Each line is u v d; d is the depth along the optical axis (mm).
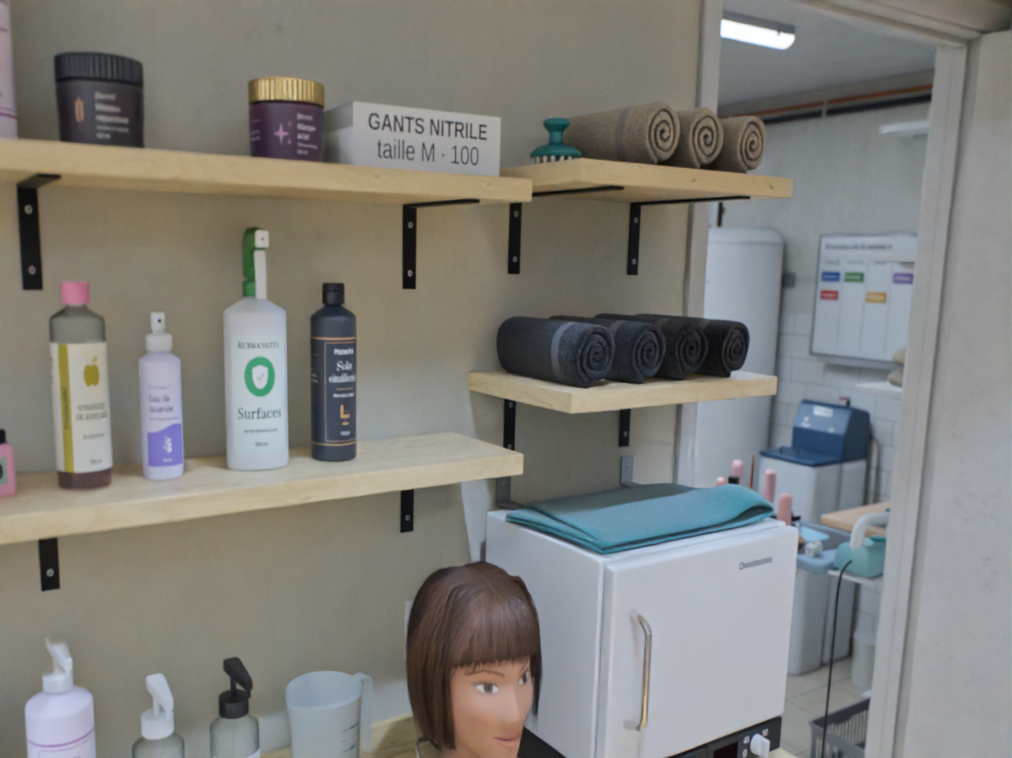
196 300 1253
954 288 2221
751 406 4670
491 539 1521
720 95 4768
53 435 1181
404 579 1505
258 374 1180
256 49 1244
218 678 1355
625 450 1727
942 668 2321
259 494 1129
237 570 1345
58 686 1125
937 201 2283
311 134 1149
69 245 1156
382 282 1400
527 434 1596
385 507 1464
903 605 2430
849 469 4359
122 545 1250
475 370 1517
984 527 2206
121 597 1260
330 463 1257
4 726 1203
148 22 1166
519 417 1581
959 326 2218
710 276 4617
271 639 1392
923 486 2370
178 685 1324
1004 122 2097
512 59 1463
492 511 1530
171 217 1218
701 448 4759
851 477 4377
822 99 4560
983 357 2177
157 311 1227
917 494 2374
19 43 1093
